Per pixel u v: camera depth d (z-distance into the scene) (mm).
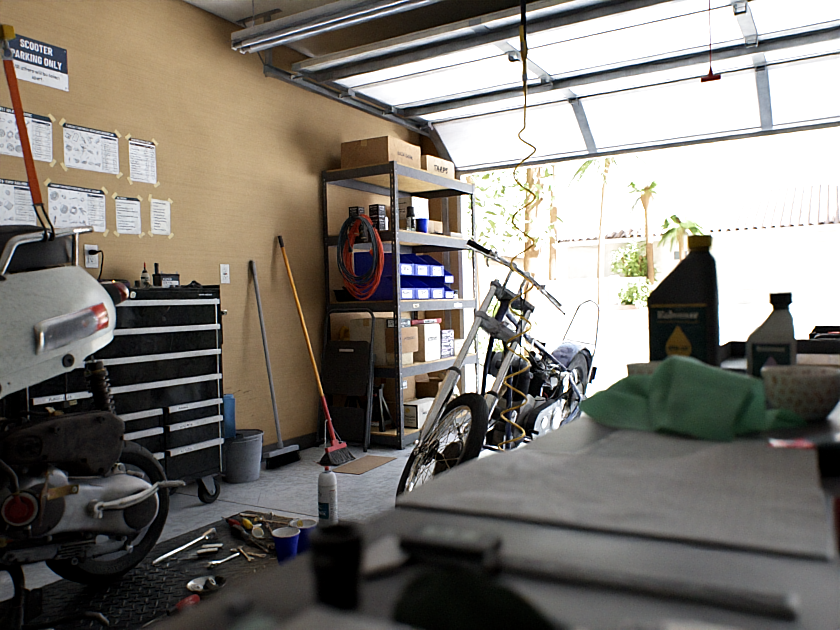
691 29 3822
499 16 3602
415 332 4966
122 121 3651
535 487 569
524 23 2726
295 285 4802
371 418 5060
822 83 4431
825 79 4403
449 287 6047
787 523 465
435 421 3202
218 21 4231
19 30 3195
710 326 1029
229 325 4276
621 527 463
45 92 3297
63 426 1803
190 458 3403
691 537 438
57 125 3346
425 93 4876
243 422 4366
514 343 3501
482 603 309
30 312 1711
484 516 498
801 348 1760
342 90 4722
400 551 421
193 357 3427
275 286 4631
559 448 717
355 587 353
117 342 3066
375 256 4737
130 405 3118
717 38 3967
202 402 3433
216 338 3556
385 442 4824
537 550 429
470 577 314
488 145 5697
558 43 3965
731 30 3852
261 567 2187
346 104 4863
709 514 488
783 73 4450
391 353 4837
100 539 3068
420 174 5024
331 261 5148
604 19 3506
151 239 3797
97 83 3530
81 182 3448
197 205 4073
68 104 3395
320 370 5022
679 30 3832
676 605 348
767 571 387
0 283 1696
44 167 3288
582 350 4915
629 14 3597
